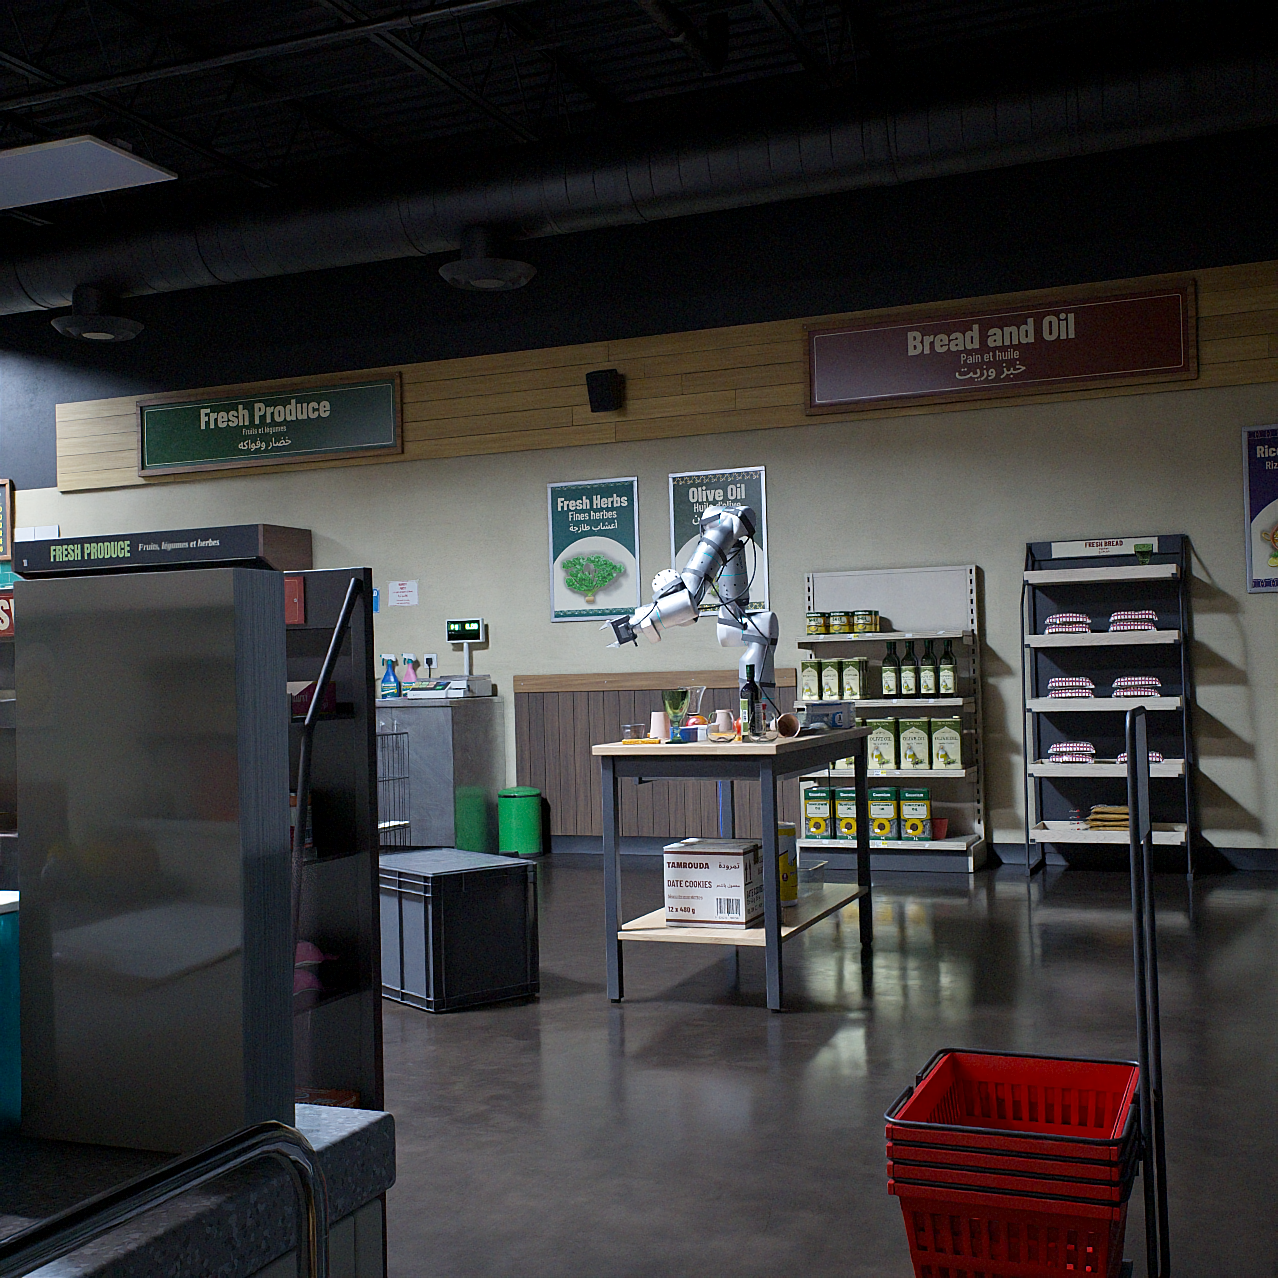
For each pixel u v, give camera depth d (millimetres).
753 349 8264
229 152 9169
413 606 9079
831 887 5549
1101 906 6321
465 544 8948
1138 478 7515
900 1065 3912
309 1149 462
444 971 4664
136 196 9891
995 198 7795
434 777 8307
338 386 9252
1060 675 7635
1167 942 5498
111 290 8226
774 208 8244
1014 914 6176
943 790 7803
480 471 8915
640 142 6909
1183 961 5152
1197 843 7396
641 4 5640
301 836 2128
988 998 4659
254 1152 438
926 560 7909
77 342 10066
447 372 8987
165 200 9802
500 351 8872
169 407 9733
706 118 6829
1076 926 5866
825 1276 2585
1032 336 7682
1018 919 6055
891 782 7906
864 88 6564
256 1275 526
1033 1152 2125
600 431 8608
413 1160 3259
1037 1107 2545
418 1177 3148
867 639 7644
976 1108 2575
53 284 8272
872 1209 2893
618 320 8588
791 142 6634
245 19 7336
